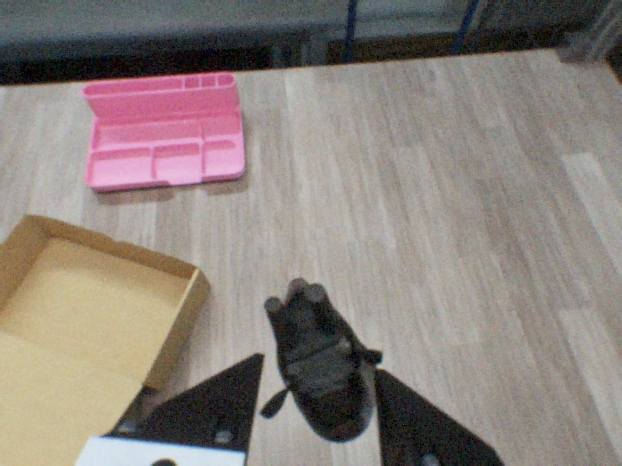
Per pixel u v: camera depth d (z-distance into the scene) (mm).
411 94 694
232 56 1365
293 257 550
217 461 113
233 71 1409
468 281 538
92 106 603
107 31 722
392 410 151
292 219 577
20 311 508
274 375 479
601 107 686
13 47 761
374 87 700
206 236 562
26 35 713
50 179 602
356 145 641
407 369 485
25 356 417
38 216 509
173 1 752
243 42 804
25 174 605
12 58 780
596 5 1390
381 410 167
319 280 535
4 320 503
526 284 537
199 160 611
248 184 603
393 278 538
